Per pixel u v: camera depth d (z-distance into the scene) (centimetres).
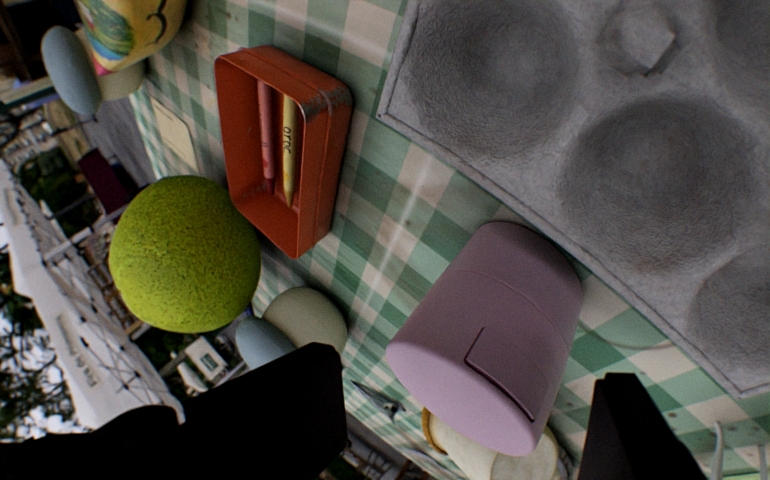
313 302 25.5
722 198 5.6
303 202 15.5
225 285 22.7
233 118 16.2
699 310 7.2
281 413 5.6
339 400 7.4
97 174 439.8
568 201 7.7
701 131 5.7
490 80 9.4
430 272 17.7
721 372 6.7
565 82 7.0
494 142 8.7
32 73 135.5
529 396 7.9
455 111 9.2
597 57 5.1
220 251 22.0
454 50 8.5
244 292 25.1
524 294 9.8
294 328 23.9
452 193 13.6
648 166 7.8
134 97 32.5
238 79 14.7
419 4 6.5
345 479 883.6
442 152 8.8
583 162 7.8
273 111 17.3
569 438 19.0
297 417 6.0
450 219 14.6
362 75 12.6
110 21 12.5
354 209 18.4
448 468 41.5
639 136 7.5
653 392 12.4
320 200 16.9
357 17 10.9
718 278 7.8
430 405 10.4
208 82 19.9
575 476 21.7
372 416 46.4
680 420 12.1
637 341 11.7
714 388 10.1
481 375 7.8
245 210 21.0
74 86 19.0
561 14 5.2
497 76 9.2
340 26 11.6
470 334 8.6
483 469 13.7
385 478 731.4
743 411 9.5
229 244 22.7
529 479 13.7
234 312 25.2
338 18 11.4
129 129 314.0
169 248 19.7
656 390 12.2
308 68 13.1
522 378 8.0
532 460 14.1
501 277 10.2
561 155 6.9
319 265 25.5
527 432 7.8
